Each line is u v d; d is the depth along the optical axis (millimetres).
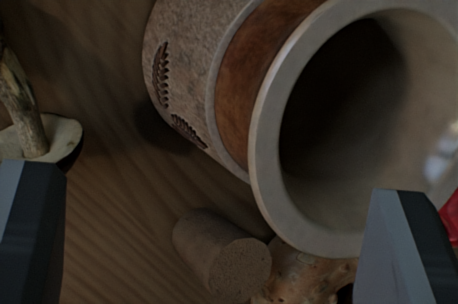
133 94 462
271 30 403
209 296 515
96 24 444
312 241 405
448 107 424
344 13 377
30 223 152
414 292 146
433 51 415
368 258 172
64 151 423
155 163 478
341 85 473
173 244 494
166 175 483
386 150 438
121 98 461
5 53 415
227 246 463
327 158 453
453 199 497
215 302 518
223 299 472
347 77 470
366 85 460
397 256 154
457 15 401
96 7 442
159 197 485
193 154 486
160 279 500
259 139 378
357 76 465
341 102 470
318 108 477
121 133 466
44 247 149
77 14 439
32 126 421
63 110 450
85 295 484
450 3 398
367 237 174
